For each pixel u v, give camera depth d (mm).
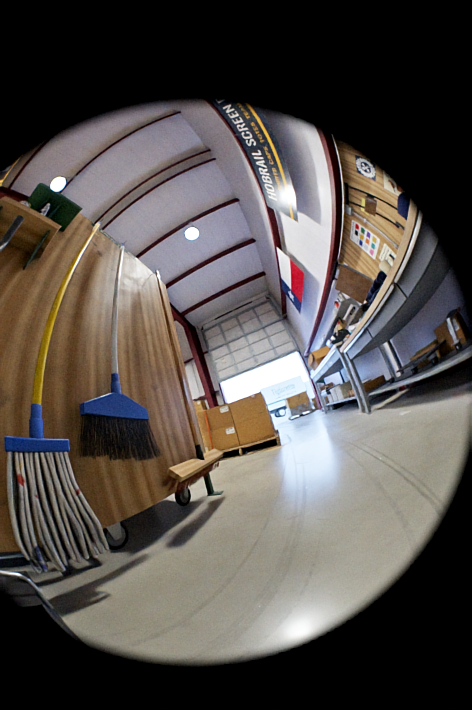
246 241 3913
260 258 4502
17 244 229
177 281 4959
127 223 2922
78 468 339
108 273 732
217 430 2194
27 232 219
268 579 160
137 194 2210
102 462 411
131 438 474
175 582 208
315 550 186
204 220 3251
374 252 615
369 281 782
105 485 383
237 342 6054
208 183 2176
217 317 6495
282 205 1300
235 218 3213
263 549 278
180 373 863
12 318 263
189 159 1454
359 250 805
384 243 416
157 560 310
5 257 203
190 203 2721
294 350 4926
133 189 1958
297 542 249
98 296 624
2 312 231
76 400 414
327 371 2213
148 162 1365
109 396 459
